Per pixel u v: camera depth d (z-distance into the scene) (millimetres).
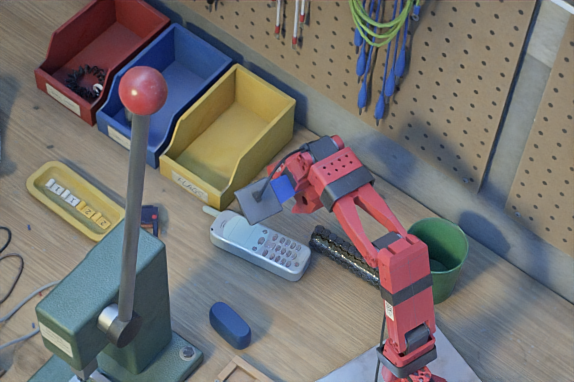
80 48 1807
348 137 1757
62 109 1769
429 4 1446
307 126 1799
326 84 1677
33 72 1792
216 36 1776
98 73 1798
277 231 1716
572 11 1042
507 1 1369
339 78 1650
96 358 1485
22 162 1725
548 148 1500
